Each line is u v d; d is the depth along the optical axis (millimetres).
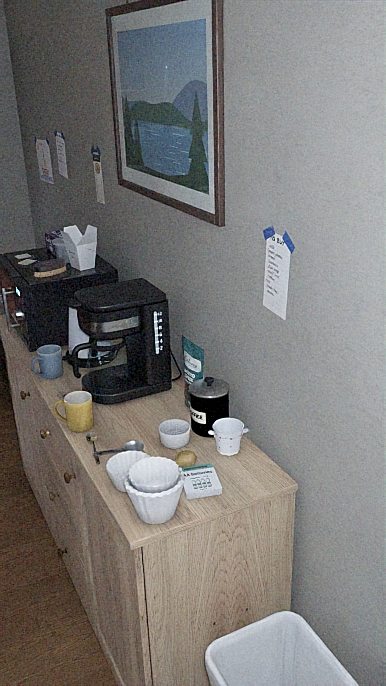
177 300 2117
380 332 1238
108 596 1816
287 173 1408
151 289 1968
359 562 1466
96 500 1718
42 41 2923
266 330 1631
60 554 2313
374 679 1511
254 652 1583
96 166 2587
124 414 1931
